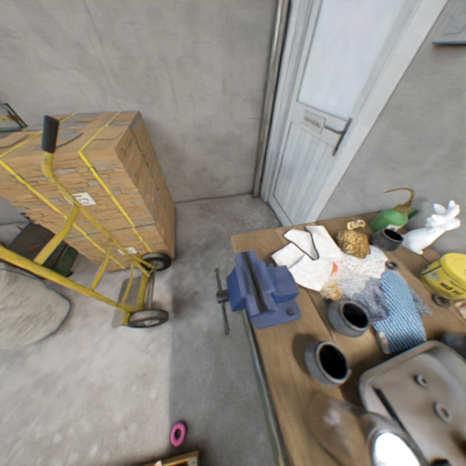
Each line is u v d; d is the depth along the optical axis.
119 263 1.307
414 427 0.276
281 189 1.671
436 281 0.426
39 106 1.134
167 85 1.199
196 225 1.760
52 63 1.007
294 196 1.449
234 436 0.787
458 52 0.428
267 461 0.739
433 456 0.256
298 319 0.389
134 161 0.912
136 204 0.932
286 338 0.362
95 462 0.733
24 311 0.891
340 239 0.531
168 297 1.235
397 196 0.617
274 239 0.558
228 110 1.404
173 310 1.172
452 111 0.454
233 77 1.247
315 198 1.079
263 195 2.023
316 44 0.951
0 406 0.846
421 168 0.537
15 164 0.652
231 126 1.506
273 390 0.306
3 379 0.916
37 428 0.798
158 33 1.010
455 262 0.409
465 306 0.409
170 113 1.330
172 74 1.161
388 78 0.581
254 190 2.074
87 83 1.102
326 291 0.434
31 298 0.909
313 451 0.259
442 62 0.457
